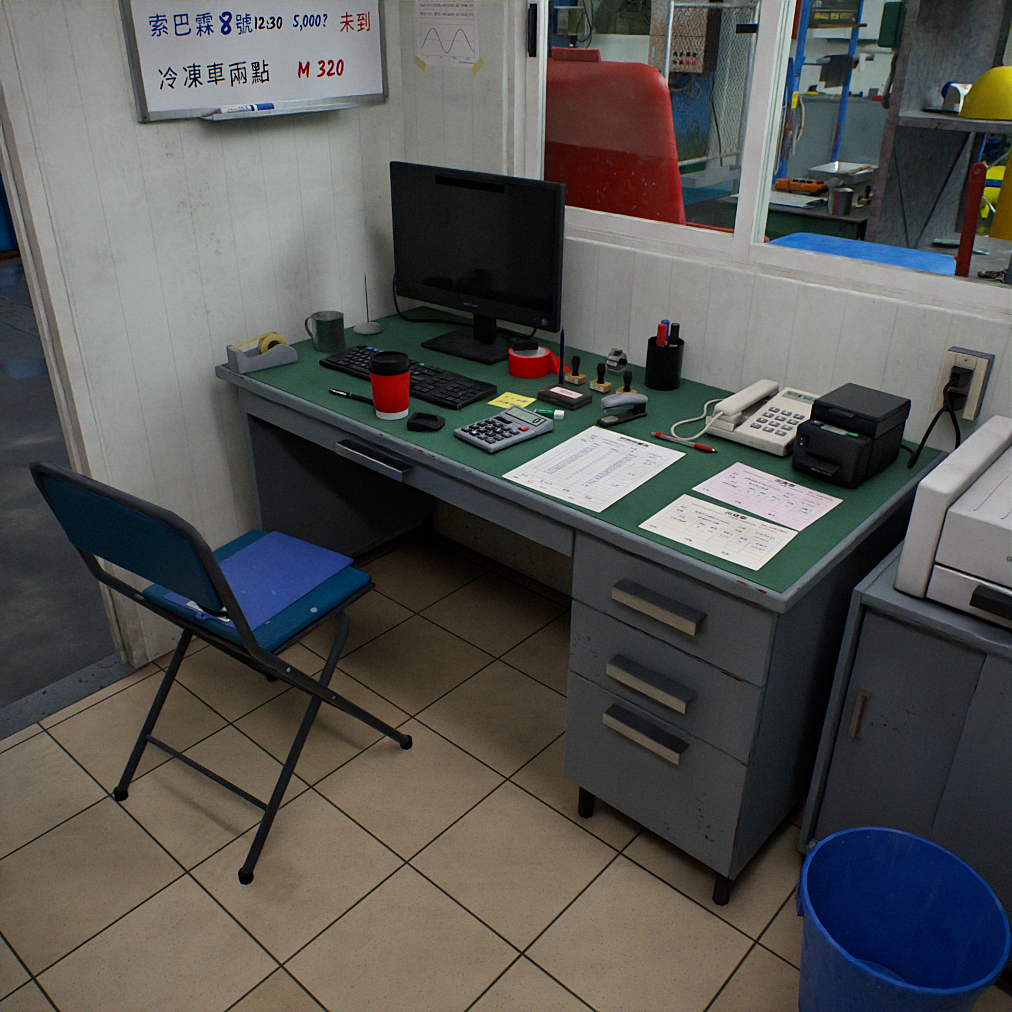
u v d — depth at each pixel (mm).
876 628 1539
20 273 5743
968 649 1444
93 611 2581
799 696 1622
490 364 2189
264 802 1971
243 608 1789
